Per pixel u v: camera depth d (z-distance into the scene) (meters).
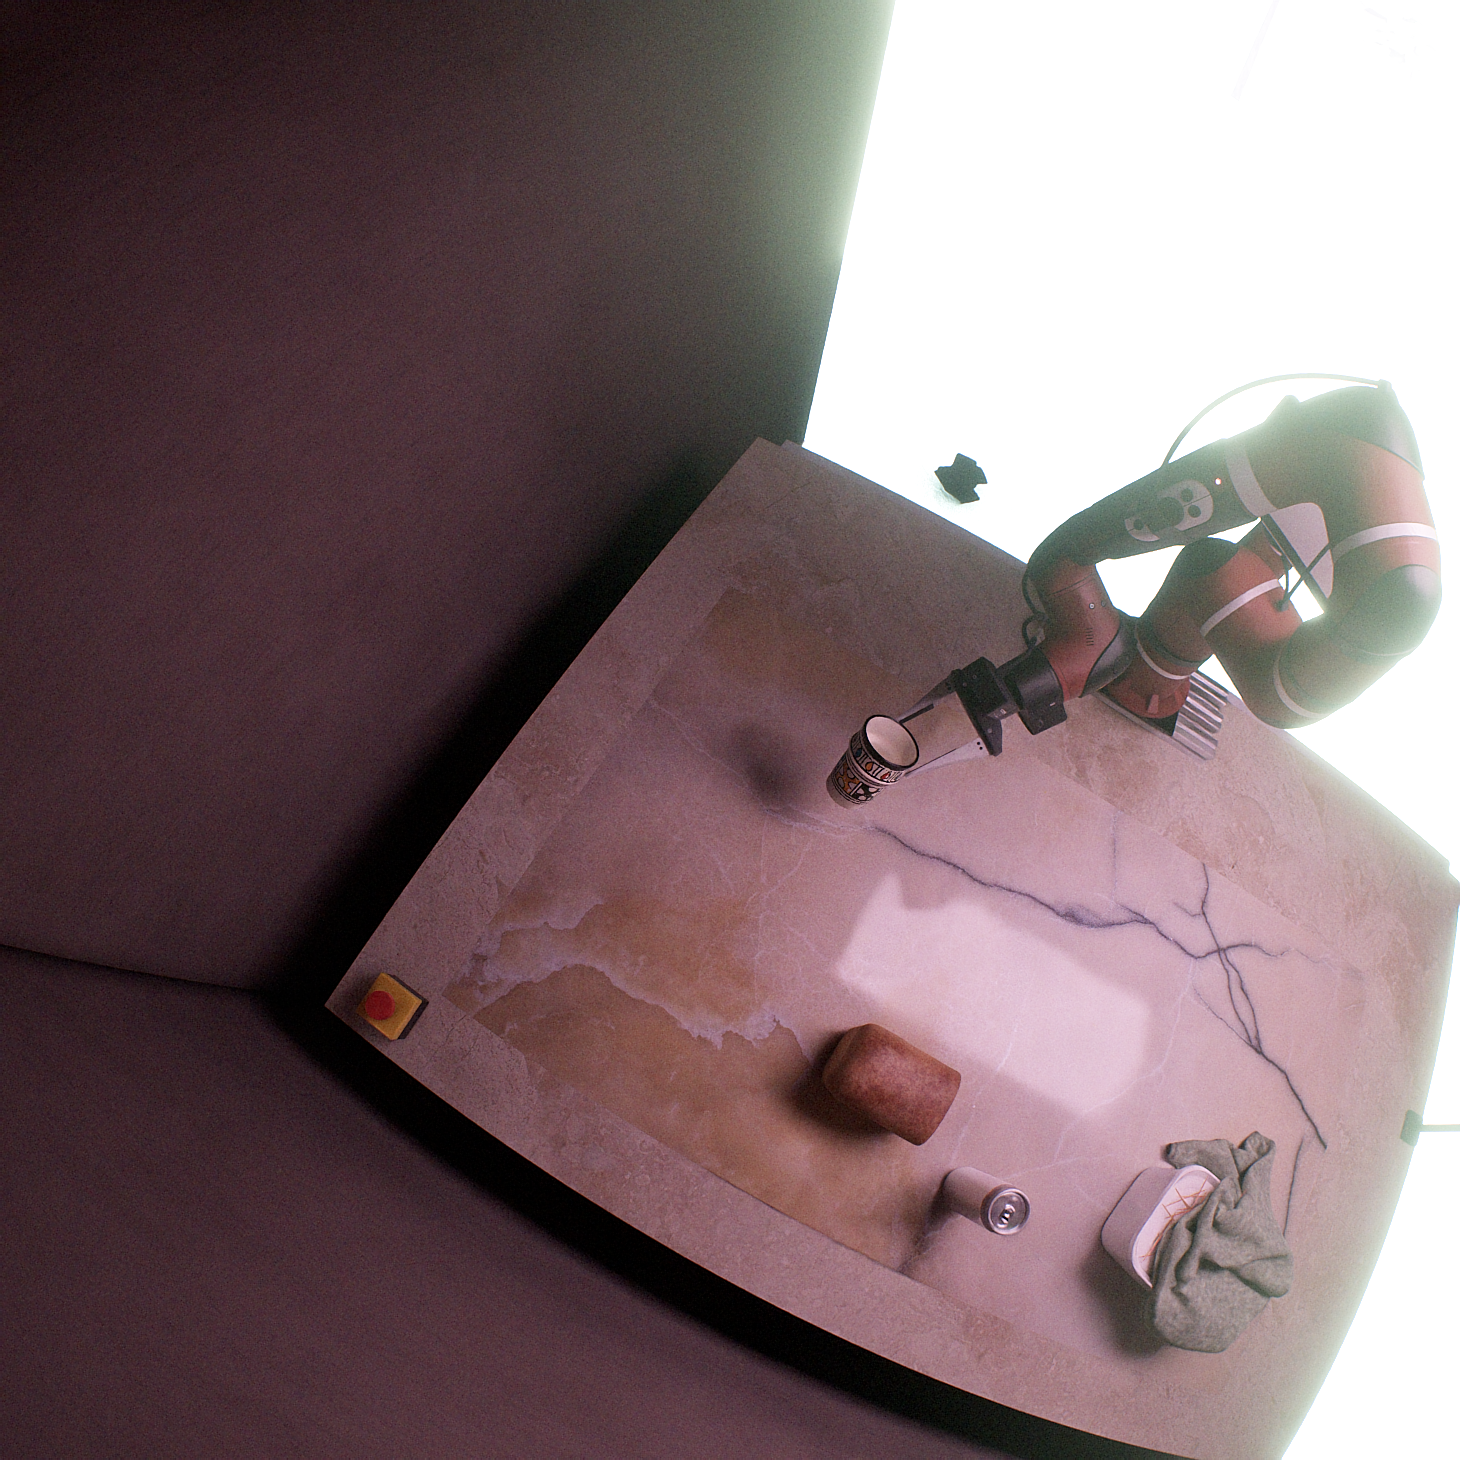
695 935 1.001
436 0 0.451
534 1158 0.877
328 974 1.394
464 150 0.625
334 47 0.414
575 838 1.045
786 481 1.322
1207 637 0.847
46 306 0.360
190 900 0.887
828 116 1.238
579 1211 1.200
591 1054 0.933
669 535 1.895
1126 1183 0.876
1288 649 0.651
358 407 0.741
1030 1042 0.957
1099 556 0.750
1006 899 1.037
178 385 0.518
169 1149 0.546
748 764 1.100
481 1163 1.139
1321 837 1.099
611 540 1.589
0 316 0.328
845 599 1.225
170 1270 0.394
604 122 0.766
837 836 1.064
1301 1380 0.717
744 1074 0.932
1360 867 1.079
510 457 1.074
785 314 1.717
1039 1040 0.958
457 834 1.041
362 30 0.421
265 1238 0.529
